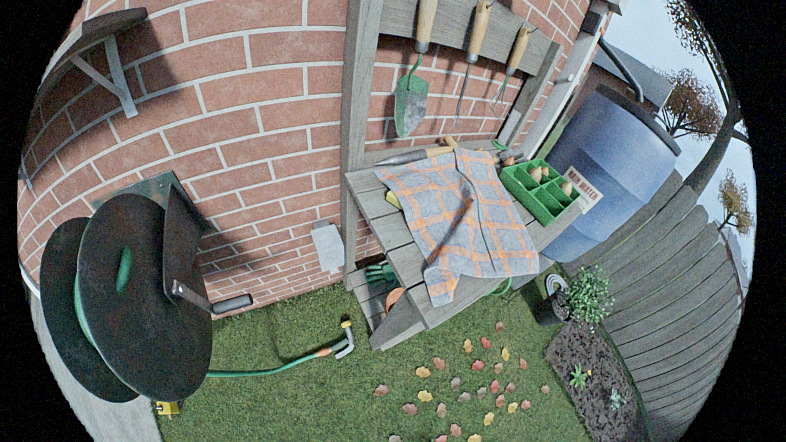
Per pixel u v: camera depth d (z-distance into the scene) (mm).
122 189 257
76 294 96
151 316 195
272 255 700
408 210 393
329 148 495
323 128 446
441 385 857
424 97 413
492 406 786
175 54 189
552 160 863
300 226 659
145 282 206
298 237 696
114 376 123
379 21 258
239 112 326
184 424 455
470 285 334
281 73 314
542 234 448
